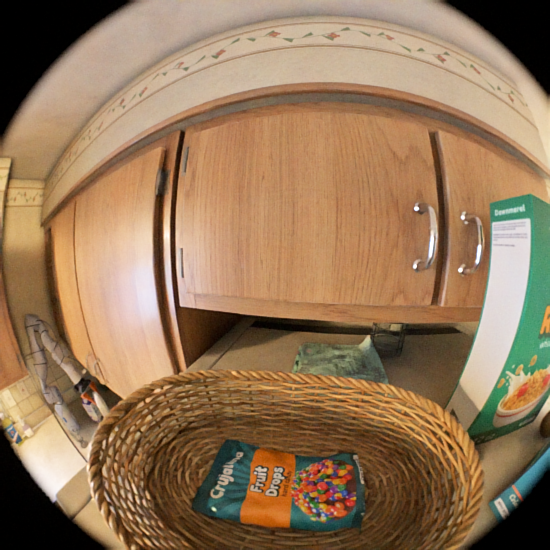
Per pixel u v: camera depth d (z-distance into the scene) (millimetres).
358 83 164
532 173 120
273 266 246
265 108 219
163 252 293
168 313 315
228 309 288
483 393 107
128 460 85
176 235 282
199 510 72
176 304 315
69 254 369
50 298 563
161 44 134
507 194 150
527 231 70
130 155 275
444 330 458
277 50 165
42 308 506
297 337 467
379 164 197
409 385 259
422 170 186
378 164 197
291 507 78
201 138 229
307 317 267
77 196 341
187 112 207
